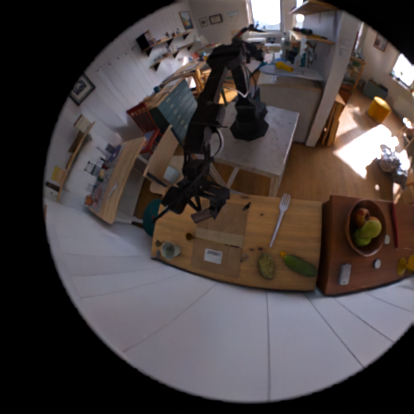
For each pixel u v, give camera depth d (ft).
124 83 2.484
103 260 0.760
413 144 4.244
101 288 0.400
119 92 2.483
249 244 1.566
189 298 0.884
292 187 4.221
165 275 1.199
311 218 1.584
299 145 4.758
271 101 3.268
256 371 0.243
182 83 4.151
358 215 1.134
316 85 2.508
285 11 2.760
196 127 0.750
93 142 2.203
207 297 0.996
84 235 0.935
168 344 0.302
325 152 4.549
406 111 4.176
